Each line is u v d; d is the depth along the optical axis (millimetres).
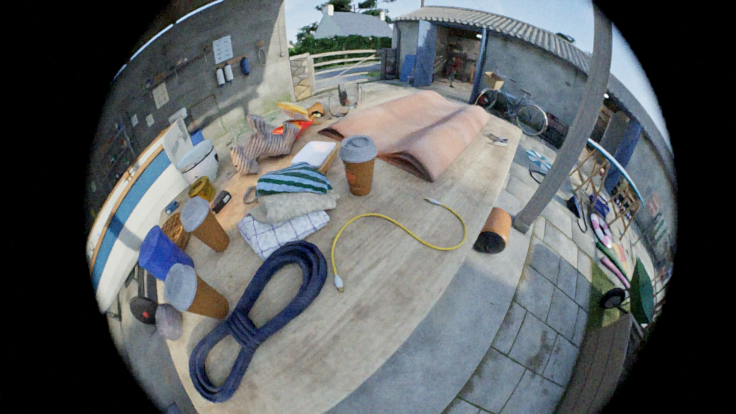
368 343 221
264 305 243
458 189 436
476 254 1145
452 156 512
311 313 246
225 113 2365
